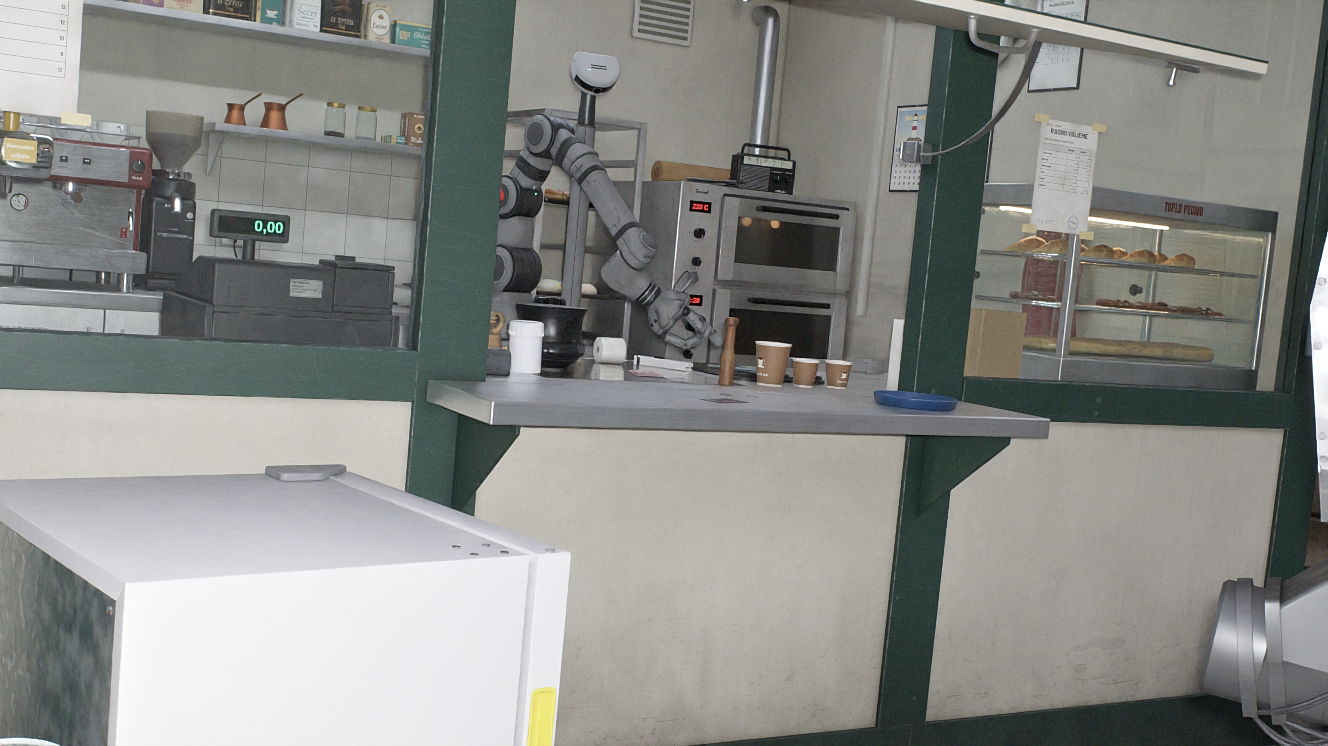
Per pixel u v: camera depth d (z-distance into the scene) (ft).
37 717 4.542
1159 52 7.706
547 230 18.513
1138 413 11.718
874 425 9.198
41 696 4.515
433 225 8.654
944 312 10.633
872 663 10.751
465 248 8.769
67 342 7.729
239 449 8.293
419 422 8.759
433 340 8.740
